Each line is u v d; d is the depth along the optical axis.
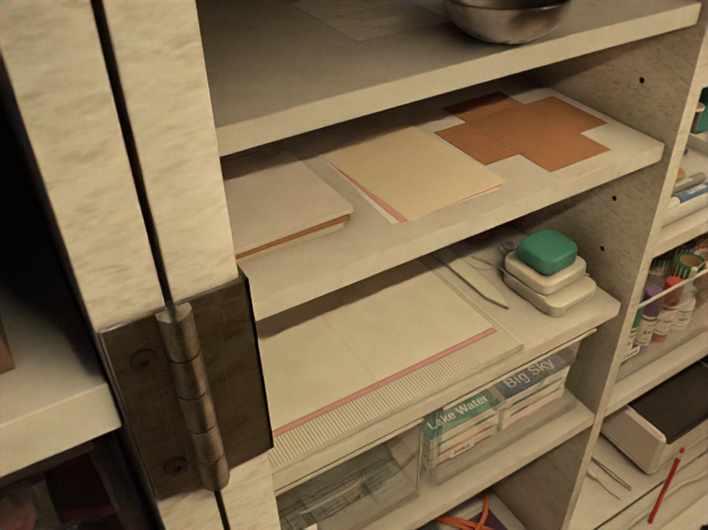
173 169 0.150
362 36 0.483
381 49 0.462
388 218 0.526
